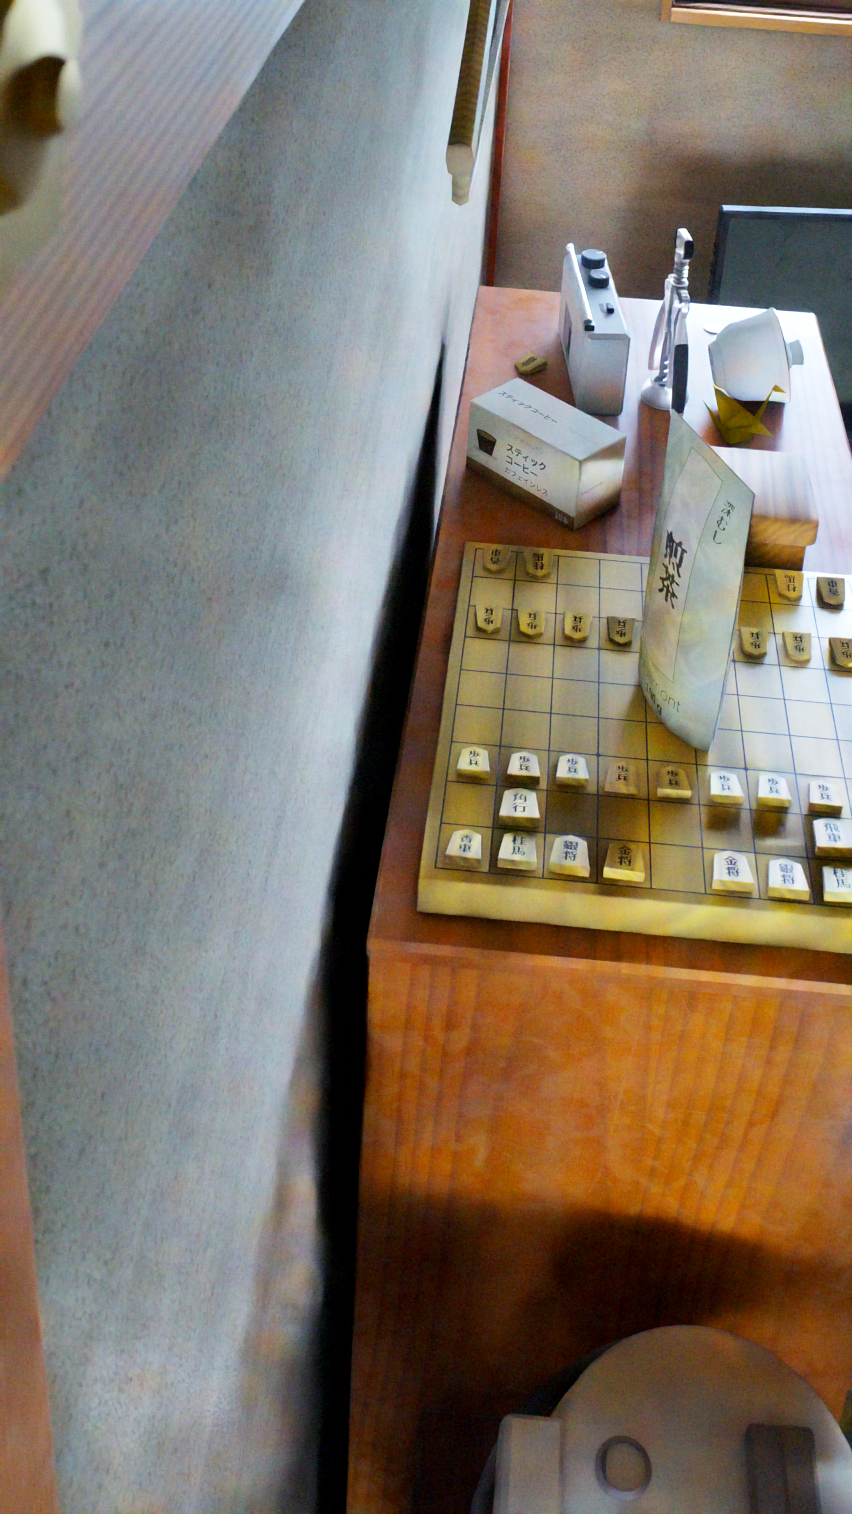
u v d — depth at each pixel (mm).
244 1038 713
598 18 2691
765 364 1565
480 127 792
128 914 464
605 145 2788
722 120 2754
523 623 1219
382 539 1202
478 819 1041
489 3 761
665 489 1104
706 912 989
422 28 1178
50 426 349
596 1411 969
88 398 377
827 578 1290
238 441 576
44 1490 363
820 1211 1079
